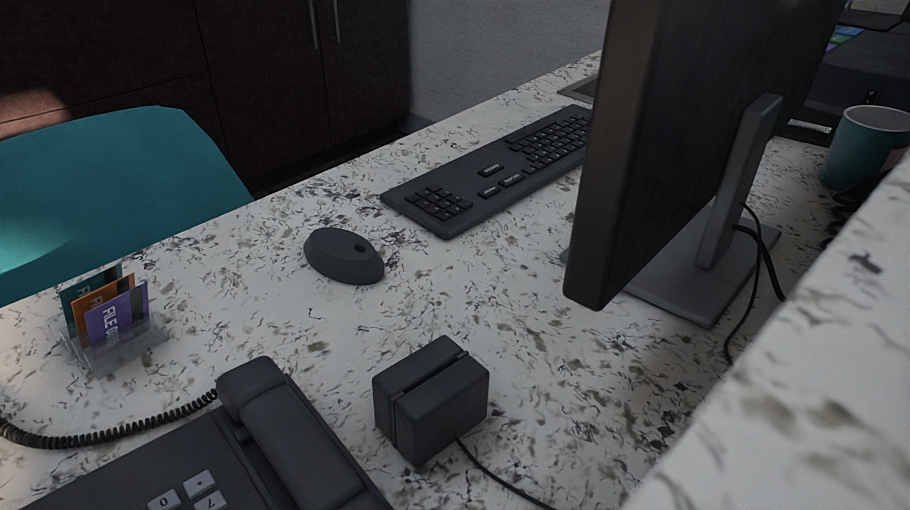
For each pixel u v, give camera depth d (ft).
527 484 1.635
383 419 1.691
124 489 1.486
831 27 2.491
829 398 0.530
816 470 0.474
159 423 1.755
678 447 0.487
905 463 0.484
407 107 8.303
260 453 1.566
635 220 1.578
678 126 1.539
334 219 2.607
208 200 2.979
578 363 1.978
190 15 5.737
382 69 7.701
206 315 2.125
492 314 2.153
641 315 2.166
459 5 7.144
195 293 2.214
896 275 0.665
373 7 7.214
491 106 3.566
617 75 1.319
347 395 1.857
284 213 2.635
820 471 0.474
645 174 1.494
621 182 1.432
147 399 1.837
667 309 2.166
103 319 1.803
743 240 2.460
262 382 1.607
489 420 1.793
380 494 1.460
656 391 1.896
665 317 2.161
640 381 1.926
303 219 2.602
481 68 7.313
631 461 1.698
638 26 1.245
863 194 2.797
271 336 2.049
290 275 2.304
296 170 7.679
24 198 2.463
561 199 2.771
